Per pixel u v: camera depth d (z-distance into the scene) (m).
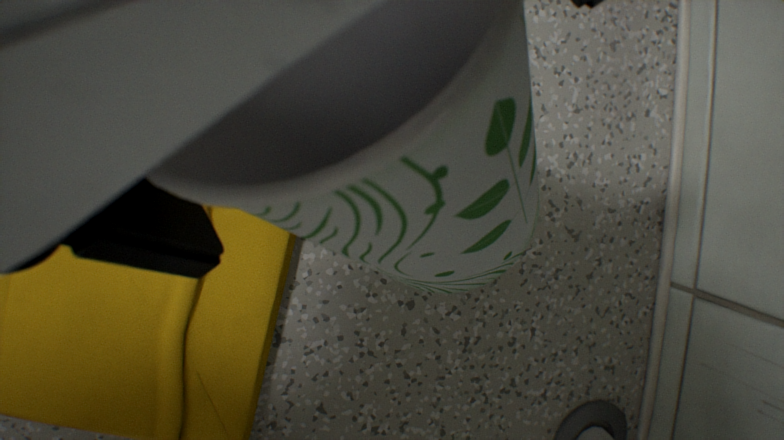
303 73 0.177
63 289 0.232
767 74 0.268
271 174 0.167
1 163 0.052
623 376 0.332
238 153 0.155
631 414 0.338
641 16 0.307
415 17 0.173
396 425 0.296
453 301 0.296
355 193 0.106
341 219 0.117
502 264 0.188
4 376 0.230
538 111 0.296
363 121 0.202
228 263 0.253
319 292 0.277
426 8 0.169
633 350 0.332
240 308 0.256
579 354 0.321
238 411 0.261
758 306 0.273
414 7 0.169
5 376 0.230
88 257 0.100
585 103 0.303
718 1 0.293
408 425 0.298
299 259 0.272
